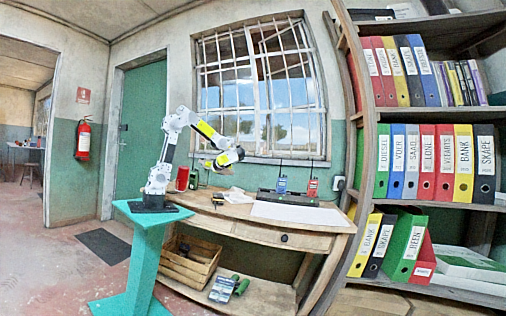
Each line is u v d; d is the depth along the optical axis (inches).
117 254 52.61
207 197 32.01
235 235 23.12
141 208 26.38
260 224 20.36
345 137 18.17
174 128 26.88
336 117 20.30
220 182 42.11
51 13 62.85
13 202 84.84
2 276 31.81
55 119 69.19
